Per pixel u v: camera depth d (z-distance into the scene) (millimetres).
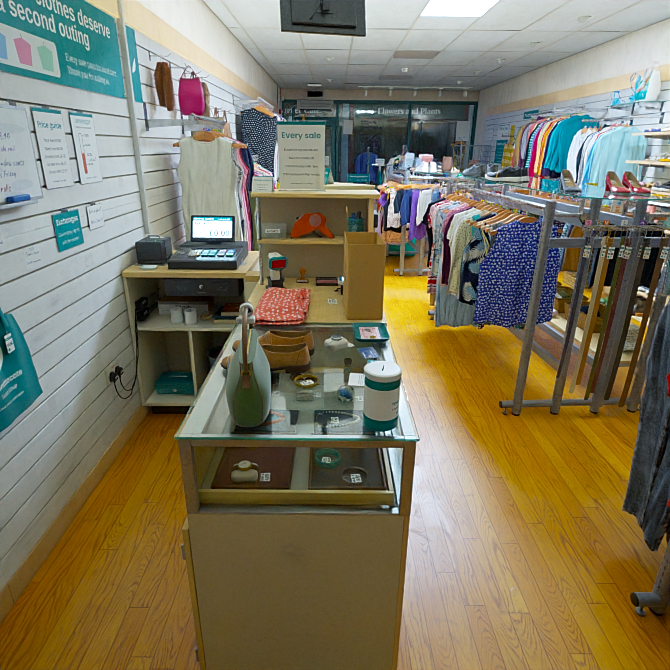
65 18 2039
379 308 1891
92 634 1642
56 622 1682
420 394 3261
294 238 2347
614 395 3273
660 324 1813
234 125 5574
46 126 1909
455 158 10872
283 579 1297
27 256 1807
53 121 1957
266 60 7117
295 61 7199
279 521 1226
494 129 9563
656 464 1812
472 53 6451
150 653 1582
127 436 2700
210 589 1311
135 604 1751
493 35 5410
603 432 2844
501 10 4437
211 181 3256
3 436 1702
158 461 2543
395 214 6150
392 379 1107
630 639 1643
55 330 1996
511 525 2135
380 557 1269
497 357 3850
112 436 2527
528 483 2404
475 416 3000
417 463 2548
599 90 5777
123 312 2655
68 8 2061
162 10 3255
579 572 1901
